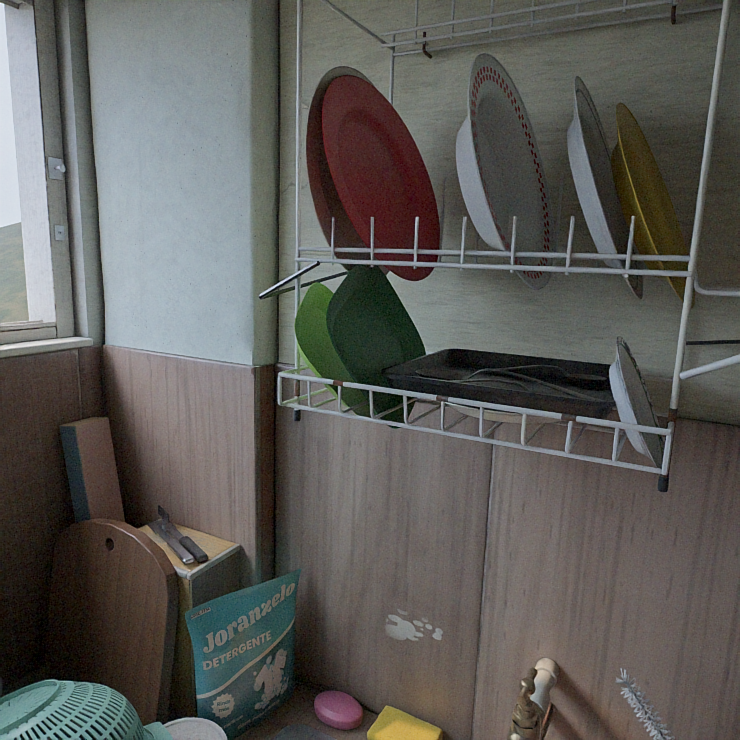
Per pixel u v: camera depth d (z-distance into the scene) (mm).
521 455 710
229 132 802
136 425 972
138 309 946
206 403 888
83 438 923
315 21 765
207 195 837
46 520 933
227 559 874
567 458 684
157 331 933
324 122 534
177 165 855
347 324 584
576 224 650
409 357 666
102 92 907
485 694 785
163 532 905
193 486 929
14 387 863
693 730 663
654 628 666
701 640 644
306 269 573
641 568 663
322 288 649
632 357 525
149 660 811
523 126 607
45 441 916
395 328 660
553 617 722
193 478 926
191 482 930
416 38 661
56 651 906
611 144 622
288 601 882
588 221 473
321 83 555
